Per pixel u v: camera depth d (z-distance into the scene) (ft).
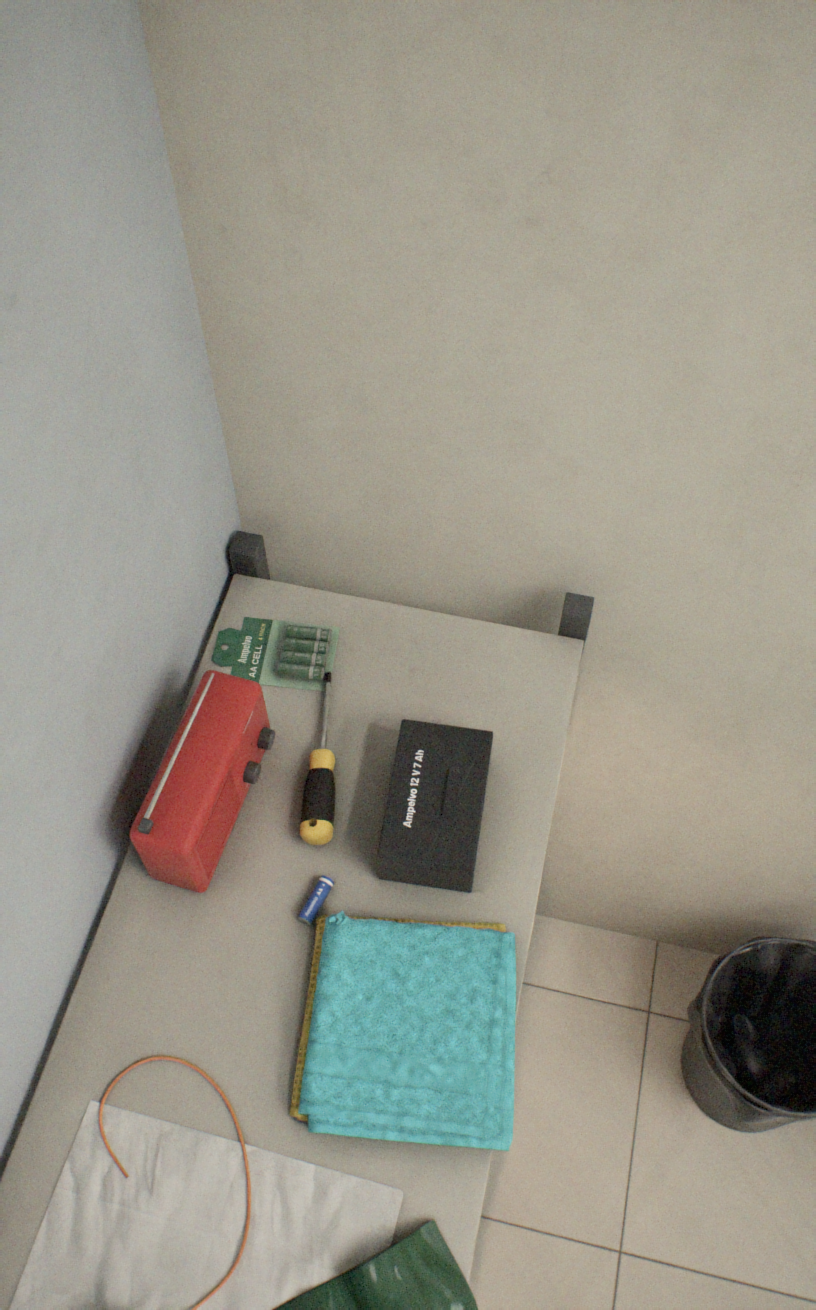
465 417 3.702
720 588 4.126
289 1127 3.335
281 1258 3.150
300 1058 3.402
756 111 2.652
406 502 4.131
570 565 4.216
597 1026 6.887
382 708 4.078
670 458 3.642
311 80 2.845
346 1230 3.188
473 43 2.673
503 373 3.506
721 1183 6.423
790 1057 6.509
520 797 3.891
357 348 3.560
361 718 4.057
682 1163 6.479
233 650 4.203
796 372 3.247
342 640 4.232
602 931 7.198
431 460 3.912
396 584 4.575
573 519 3.997
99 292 2.879
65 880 3.402
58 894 3.370
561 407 3.568
